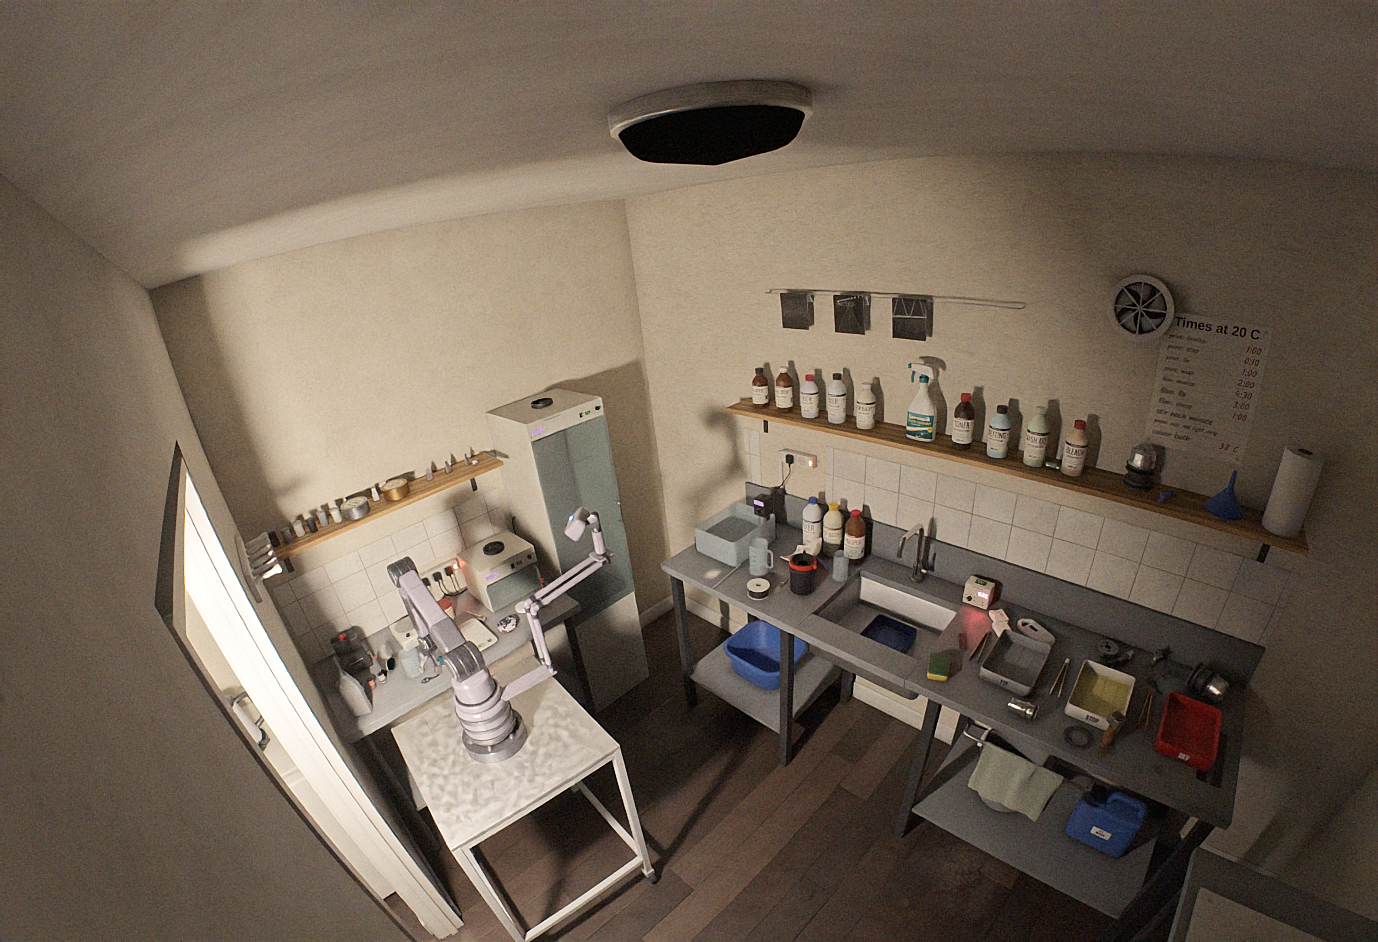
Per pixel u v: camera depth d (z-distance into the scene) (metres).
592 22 0.375
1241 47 0.307
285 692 1.285
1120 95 0.577
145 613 0.374
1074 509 1.646
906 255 1.764
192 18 0.209
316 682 2.206
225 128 0.400
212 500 1.344
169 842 0.218
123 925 0.139
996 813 1.833
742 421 2.657
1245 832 1.389
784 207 2.028
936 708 1.679
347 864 0.637
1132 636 1.594
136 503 0.488
